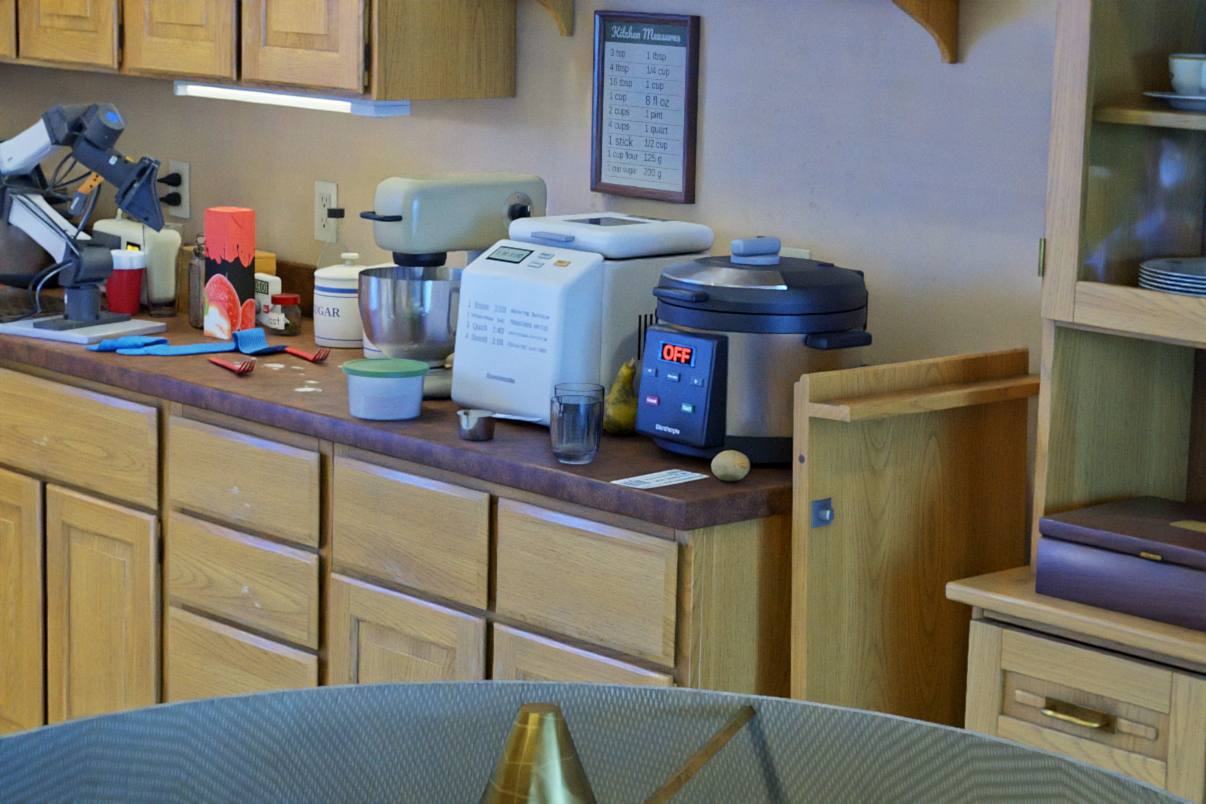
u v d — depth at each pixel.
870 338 4.017
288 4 4.851
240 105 5.552
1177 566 3.463
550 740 0.412
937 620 3.991
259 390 4.569
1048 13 4.039
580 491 3.928
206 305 5.133
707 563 3.838
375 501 4.304
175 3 5.108
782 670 3.970
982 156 4.155
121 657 4.894
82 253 5.075
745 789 0.545
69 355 4.906
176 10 5.107
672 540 3.845
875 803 0.535
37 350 4.983
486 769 0.550
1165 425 3.859
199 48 5.062
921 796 0.528
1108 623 3.486
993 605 3.621
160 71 5.167
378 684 0.538
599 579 3.933
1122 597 3.525
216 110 5.615
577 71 4.803
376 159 5.242
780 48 4.442
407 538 4.253
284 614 4.512
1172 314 3.498
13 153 5.200
